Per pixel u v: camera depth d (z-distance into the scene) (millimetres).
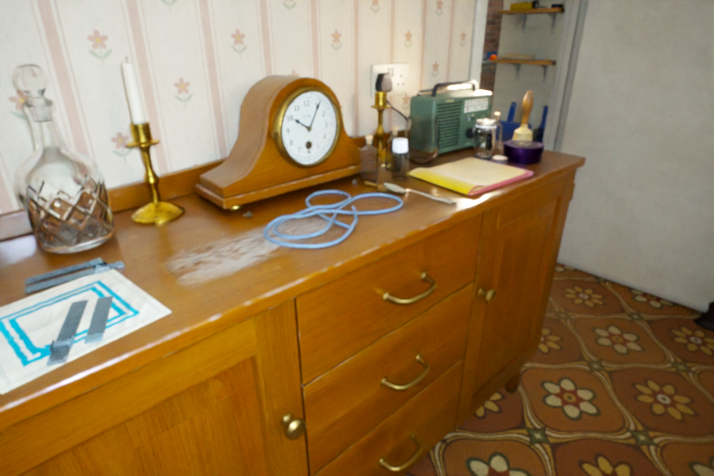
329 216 763
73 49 699
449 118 1112
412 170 1021
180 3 787
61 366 416
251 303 522
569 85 2059
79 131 742
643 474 1201
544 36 2216
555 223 1170
